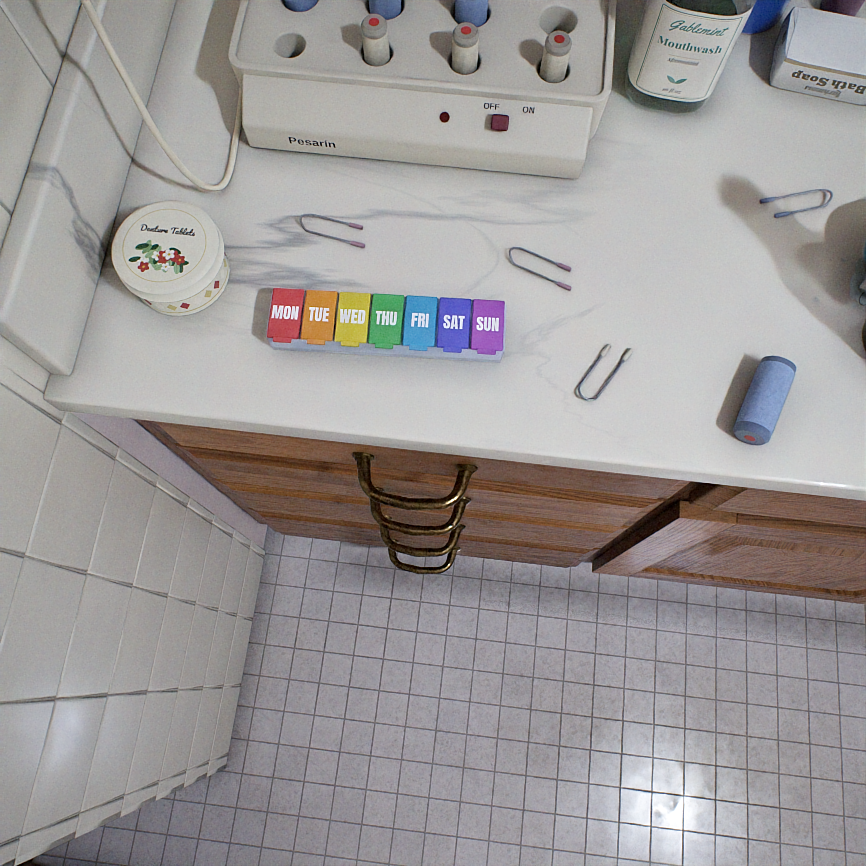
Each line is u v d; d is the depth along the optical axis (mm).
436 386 588
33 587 605
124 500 754
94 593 712
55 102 548
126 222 583
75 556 668
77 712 704
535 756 1256
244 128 628
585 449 573
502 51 613
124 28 611
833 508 682
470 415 581
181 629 963
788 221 632
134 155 653
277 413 582
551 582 1342
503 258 622
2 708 580
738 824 1225
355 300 582
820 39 647
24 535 584
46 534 616
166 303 585
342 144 633
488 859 1211
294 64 609
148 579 837
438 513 913
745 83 674
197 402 585
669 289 613
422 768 1252
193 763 1074
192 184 644
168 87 675
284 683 1293
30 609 604
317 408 583
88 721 729
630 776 1247
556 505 799
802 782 1243
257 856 1214
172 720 968
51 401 590
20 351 552
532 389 587
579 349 597
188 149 655
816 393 586
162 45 682
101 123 592
